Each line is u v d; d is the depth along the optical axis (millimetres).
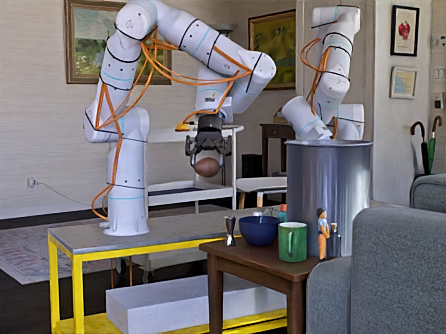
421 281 1190
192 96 6409
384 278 1269
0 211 5316
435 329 1172
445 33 4472
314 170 1698
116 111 1898
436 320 1168
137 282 3377
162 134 3172
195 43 1793
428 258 1175
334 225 1659
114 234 1999
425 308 1187
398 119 4440
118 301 2053
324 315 1420
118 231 1999
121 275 3495
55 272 2130
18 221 5219
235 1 6529
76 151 5699
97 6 5645
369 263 1301
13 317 2834
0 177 5307
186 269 3636
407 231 1219
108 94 1872
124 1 5871
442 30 4515
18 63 5325
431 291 1173
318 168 1693
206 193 3365
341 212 1697
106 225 2014
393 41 4303
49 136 5536
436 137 4617
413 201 1421
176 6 6214
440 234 1162
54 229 2108
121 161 1987
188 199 3298
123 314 2008
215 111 1806
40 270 3627
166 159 6280
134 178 2005
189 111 6401
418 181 1402
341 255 1707
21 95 5361
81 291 1828
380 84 4296
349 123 2410
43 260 3863
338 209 1695
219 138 1794
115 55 1802
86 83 5640
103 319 2168
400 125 4459
